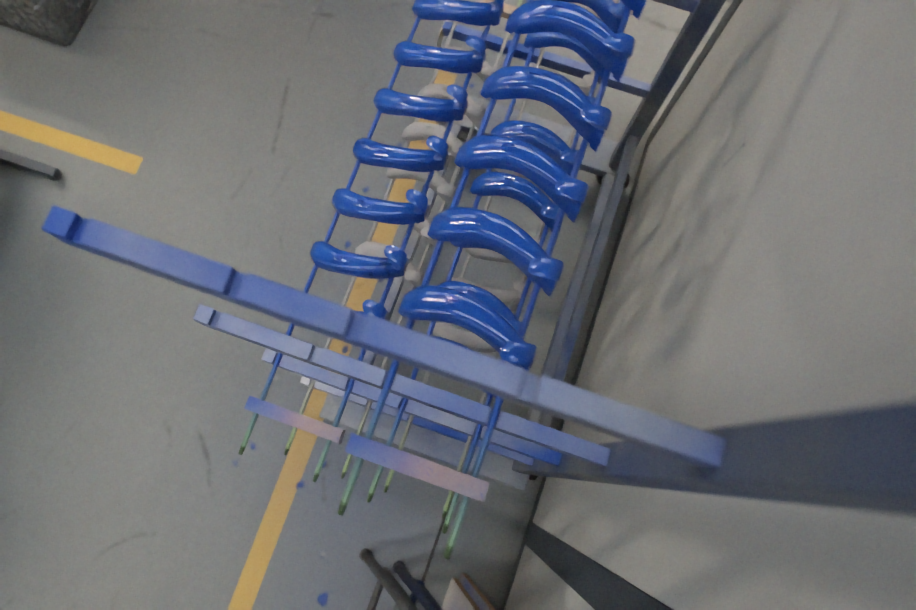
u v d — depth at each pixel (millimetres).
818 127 732
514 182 1074
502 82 796
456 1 1146
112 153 2029
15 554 1780
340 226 1974
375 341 446
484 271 1942
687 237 1151
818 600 451
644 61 2086
